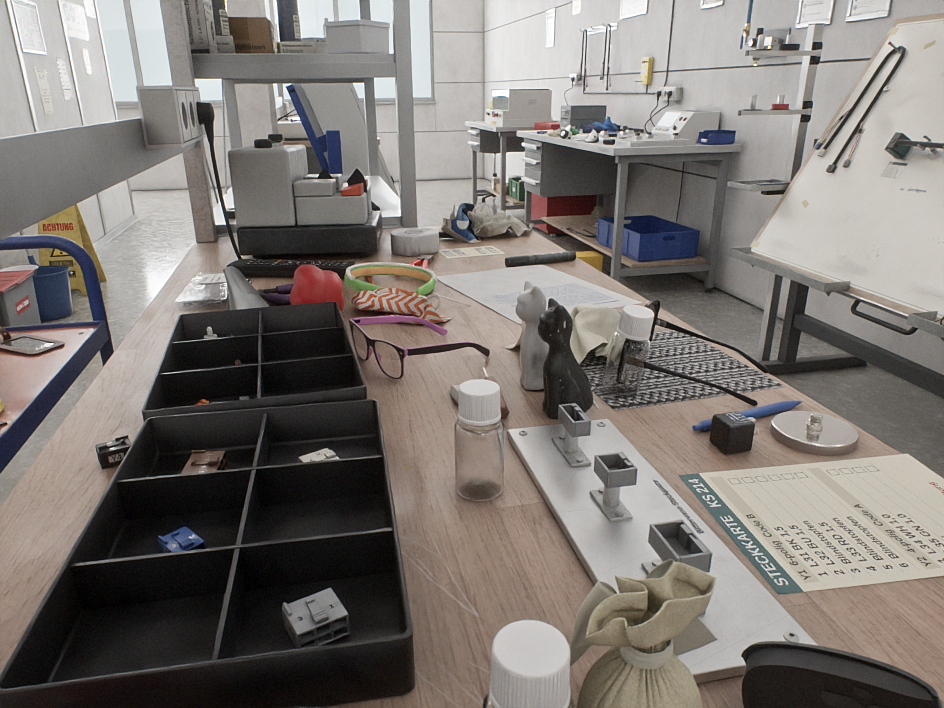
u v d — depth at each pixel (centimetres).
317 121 371.5
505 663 26.9
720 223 411.1
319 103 362.9
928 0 271.5
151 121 97.1
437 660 38.9
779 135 364.4
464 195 836.9
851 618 41.7
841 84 319.2
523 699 26.7
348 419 62.7
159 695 33.8
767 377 76.2
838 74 320.5
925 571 45.5
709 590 31.5
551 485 54.6
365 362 82.0
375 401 62.2
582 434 57.0
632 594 29.8
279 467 52.3
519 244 144.0
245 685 34.5
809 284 230.5
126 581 42.4
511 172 861.1
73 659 38.9
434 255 135.2
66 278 390.0
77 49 563.4
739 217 405.1
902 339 297.9
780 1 354.7
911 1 279.0
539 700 26.7
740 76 392.6
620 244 402.4
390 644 35.2
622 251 437.4
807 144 344.5
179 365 79.6
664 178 487.6
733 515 51.8
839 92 320.9
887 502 53.2
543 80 716.6
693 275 460.8
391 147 959.1
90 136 74.1
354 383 74.9
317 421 62.2
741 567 45.0
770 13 363.0
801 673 31.4
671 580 31.2
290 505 53.2
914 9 278.0
